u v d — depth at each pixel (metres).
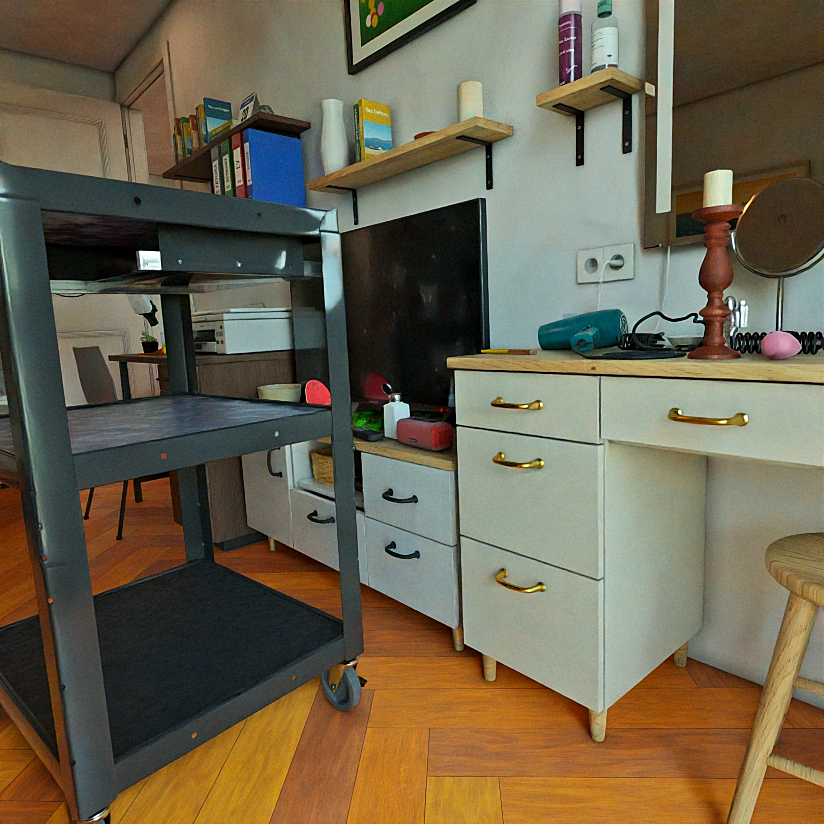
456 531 1.405
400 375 1.793
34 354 0.773
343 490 1.194
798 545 0.968
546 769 1.107
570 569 1.120
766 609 1.296
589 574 1.089
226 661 1.166
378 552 1.625
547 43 1.519
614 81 1.286
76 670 0.838
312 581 1.975
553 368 1.076
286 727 1.257
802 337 0.909
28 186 0.758
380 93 2.020
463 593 1.355
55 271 1.331
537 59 1.547
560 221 1.557
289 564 2.127
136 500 2.996
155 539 2.451
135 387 4.134
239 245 1.044
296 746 1.198
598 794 1.044
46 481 0.793
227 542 2.282
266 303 2.813
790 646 0.876
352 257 1.898
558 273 1.582
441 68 1.799
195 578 1.567
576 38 1.369
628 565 1.141
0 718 1.330
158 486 3.308
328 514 1.799
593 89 1.326
